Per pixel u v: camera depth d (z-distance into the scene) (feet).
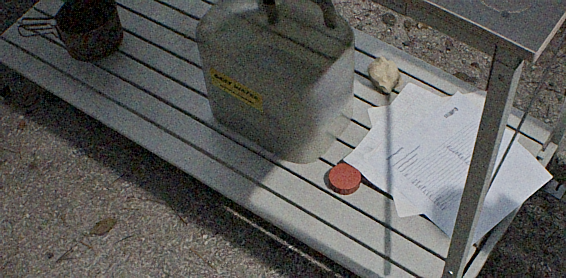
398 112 4.980
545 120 5.686
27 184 5.457
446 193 4.681
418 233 4.566
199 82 5.127
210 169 4.790
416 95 5.049
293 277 5.083
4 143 5.645
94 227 5.256
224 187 4.726
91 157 5.557
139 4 5.517
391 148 4.842
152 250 5.185
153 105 5.040
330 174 4.684
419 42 6.055
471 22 2.370
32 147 5.617
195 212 5.321
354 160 4.759
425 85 5.096
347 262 4.479
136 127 4.957
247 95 4.437
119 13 5.479
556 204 5.336
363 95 5.056
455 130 4.905
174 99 5.062
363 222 4.602
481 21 2.363
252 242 5.207
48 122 5.727
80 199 5.386
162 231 5.253
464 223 3.345
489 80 2.556
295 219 4.615
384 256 4.516
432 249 4.517
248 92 4.403
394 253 4.504
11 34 5.429
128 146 5.597
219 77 4.461
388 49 5.253
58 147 5.609
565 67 5.947
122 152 5.572
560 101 5.766
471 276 4.514
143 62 5.237
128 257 5.162
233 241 5.212
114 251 5.185
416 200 4.660
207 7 5.478
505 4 2.403
